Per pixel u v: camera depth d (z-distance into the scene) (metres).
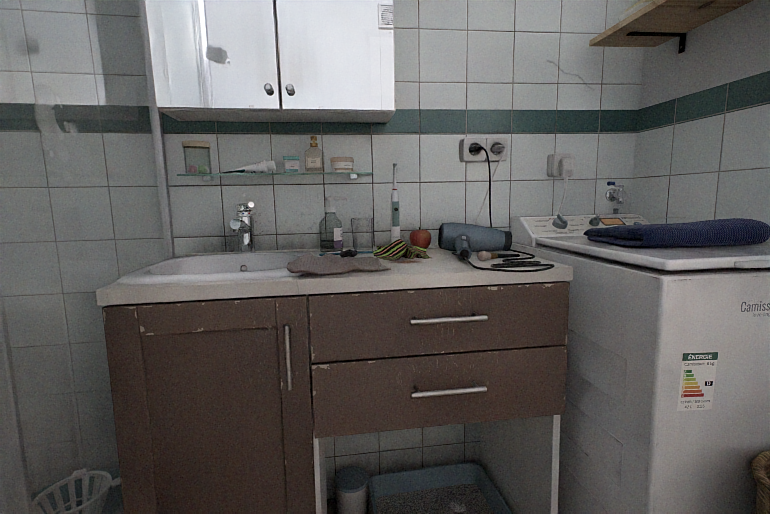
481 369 0.869
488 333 0.860
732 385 0.753
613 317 0.832
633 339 0.781
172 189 1.164
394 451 1.370
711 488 0.777
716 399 0.752
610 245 0.912
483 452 1.382
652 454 0.752
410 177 1.254
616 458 0.843
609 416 0.859
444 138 1.252
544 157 1.305
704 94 1.100
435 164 1.259
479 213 1.234
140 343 0.764
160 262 0.978
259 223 1.209
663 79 1.236
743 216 1.010
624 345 0.805
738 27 1.018
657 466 0.754
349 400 0.836
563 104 1.290
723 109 1.050
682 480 0.766
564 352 0.891
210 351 0.792
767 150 0.953
